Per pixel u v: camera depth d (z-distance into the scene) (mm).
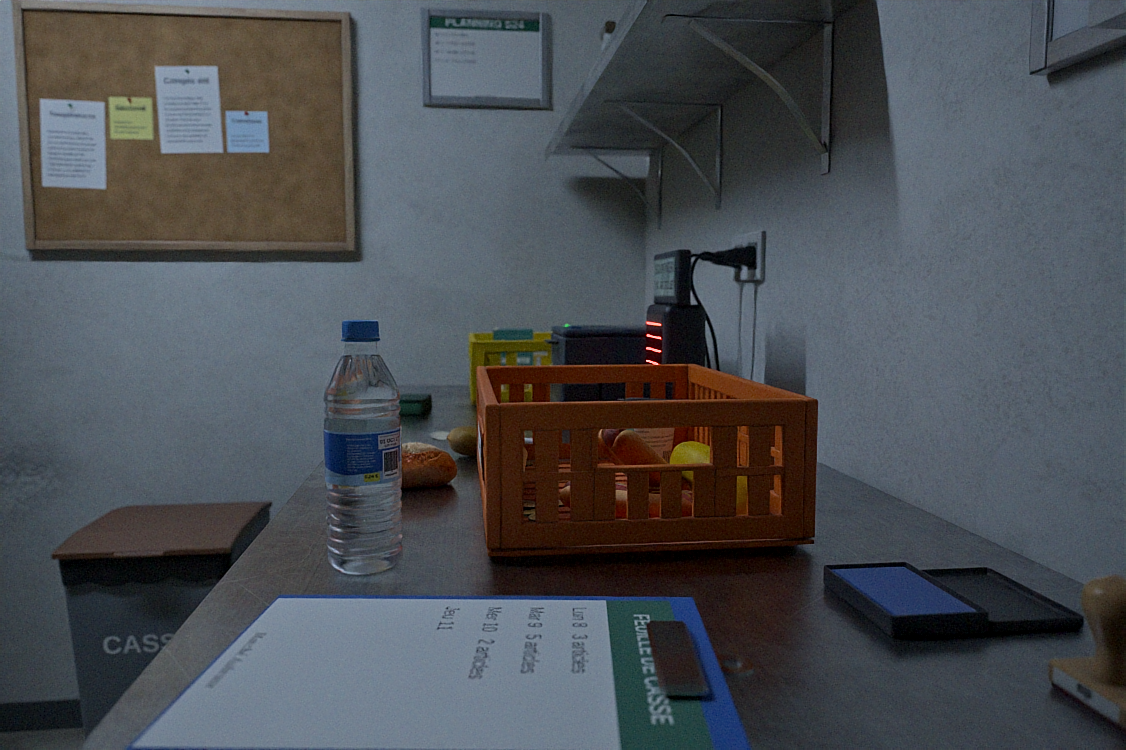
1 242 2071
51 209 2064
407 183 2174
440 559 737
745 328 1475
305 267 2162
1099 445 659
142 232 2094
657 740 430
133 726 451
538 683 493
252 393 2175
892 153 969
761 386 862
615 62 1304
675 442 1138
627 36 1174
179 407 2156
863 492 987
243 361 2165
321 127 2122
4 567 2140
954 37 845
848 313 1083
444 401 1852
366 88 2141
